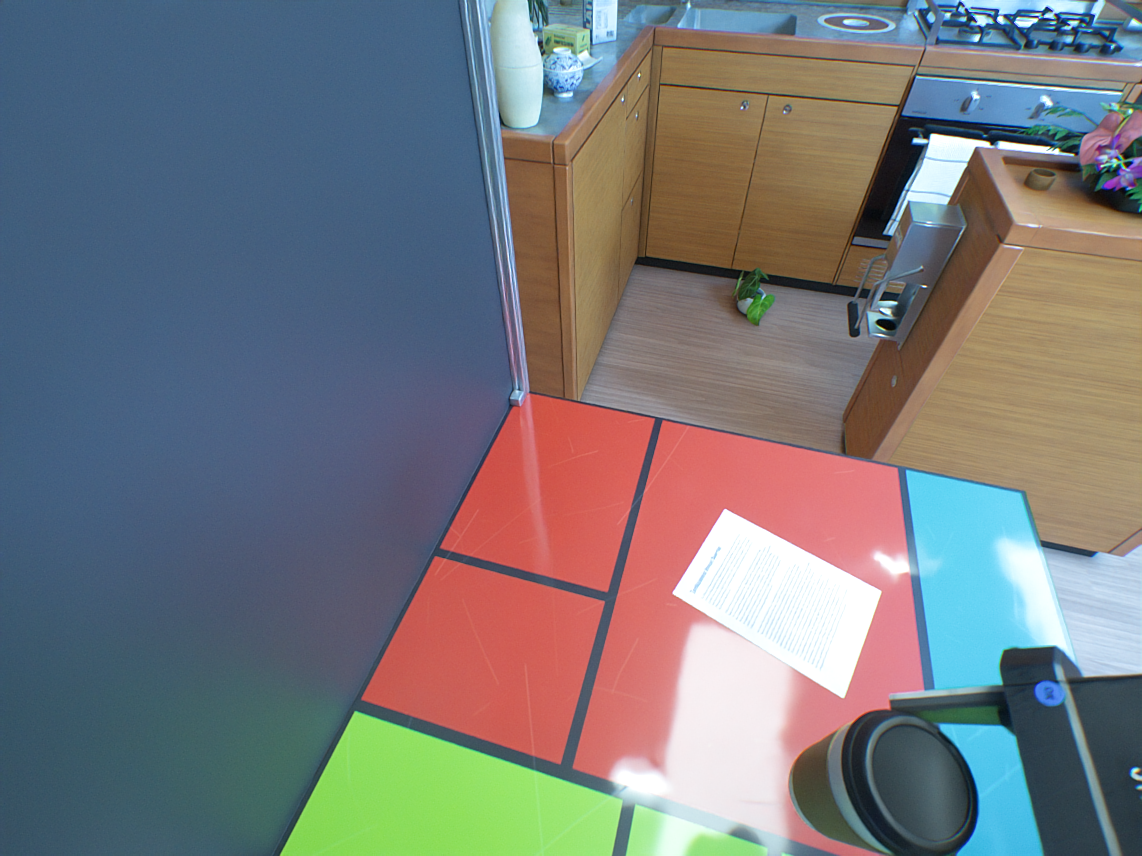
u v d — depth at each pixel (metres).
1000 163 1.155
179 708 0.366
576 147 1.294
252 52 0.321
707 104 2.013
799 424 1.916
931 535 0.729
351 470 0.501
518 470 0.798
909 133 1.896
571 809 0.526
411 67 0.468
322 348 0.431
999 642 0.634
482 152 0.615
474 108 0.583
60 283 0.251
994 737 0.569
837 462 0.811
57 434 0.263
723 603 0.664
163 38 0.273
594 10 1.734
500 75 1.221
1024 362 1.176
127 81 0.261
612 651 0.626
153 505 0.318
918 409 1.330
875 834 0.264
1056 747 0.233
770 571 0.692
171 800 0.375
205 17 0.291
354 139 0.418
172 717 0.362
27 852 0.288
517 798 0.532
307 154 0.377
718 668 0.614
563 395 1.818
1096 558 1.573
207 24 0.293
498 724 0.575
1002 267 1.047
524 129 1.310
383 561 0.591
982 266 1.073
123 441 0.294
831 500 0.765
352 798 0.531
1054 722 0.238
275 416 0.397
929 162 1.878
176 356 0.314
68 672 0.290
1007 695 0.256
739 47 1.864
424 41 0.478
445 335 0.625
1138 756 0.216
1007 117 1.794
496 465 0.804
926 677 0.608
